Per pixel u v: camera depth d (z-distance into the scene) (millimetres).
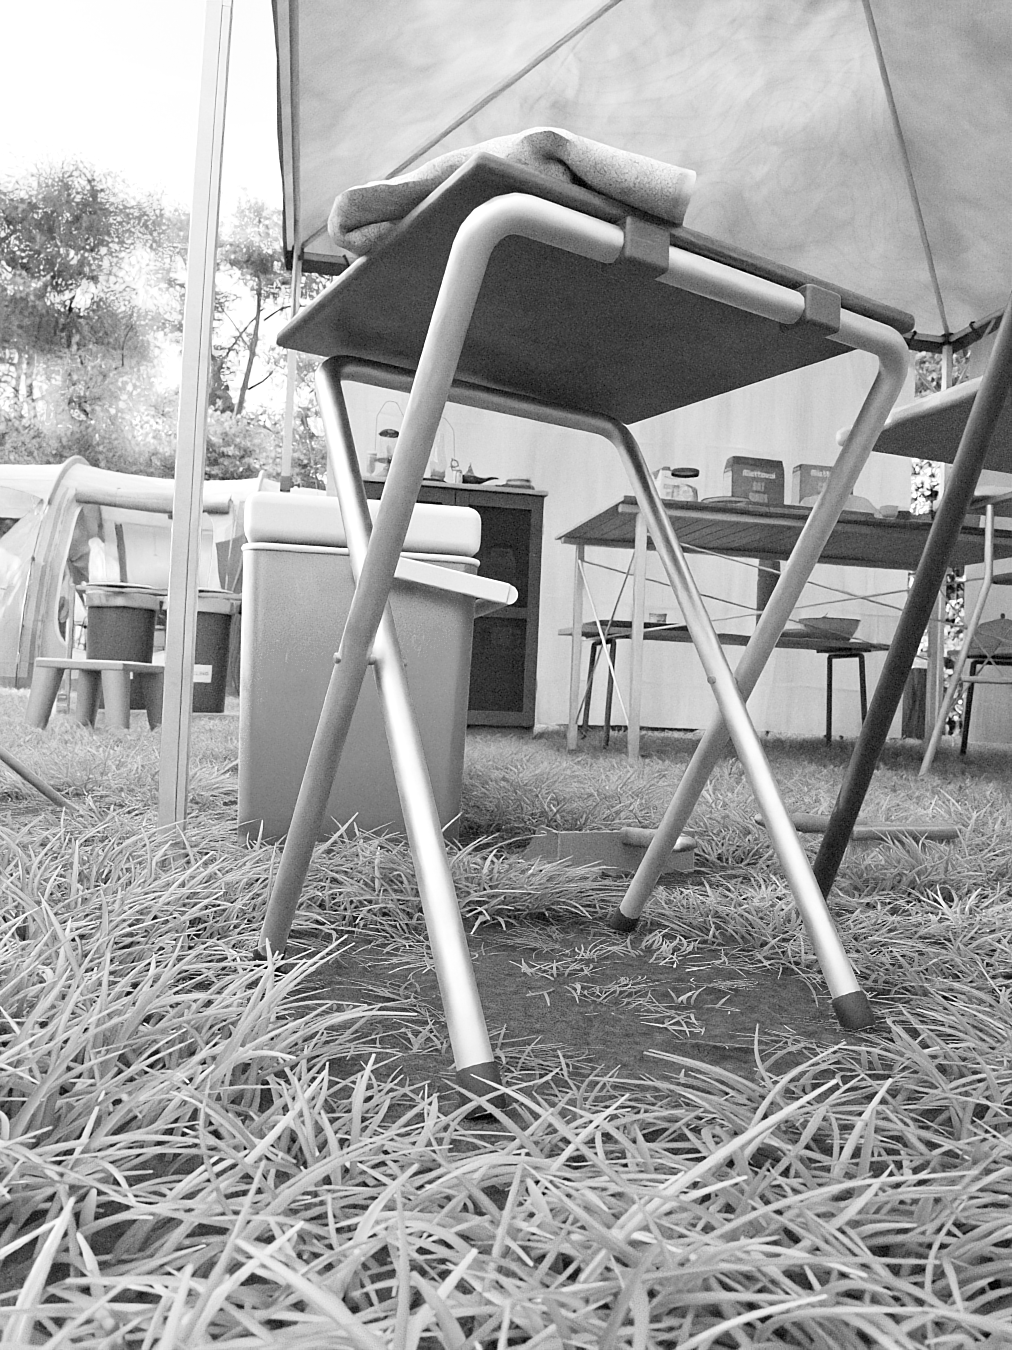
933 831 1132
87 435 30563
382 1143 376
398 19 2724
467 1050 450
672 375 707
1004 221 3682
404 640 1118
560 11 3060
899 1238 285
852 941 760
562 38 3178
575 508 4035
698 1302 254
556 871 833
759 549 3126
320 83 2865
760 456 4227
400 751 524
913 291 4224
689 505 2472
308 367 42725
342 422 639
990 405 665
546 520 4013
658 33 3208
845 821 789
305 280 40230
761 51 3276
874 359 4345
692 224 3869
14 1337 245
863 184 3748
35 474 7900
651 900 894
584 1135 359
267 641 1088
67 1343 241
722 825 1242
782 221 3876
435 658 1126
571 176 490
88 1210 321
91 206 30724
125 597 3997
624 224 474
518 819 1244
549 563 4015
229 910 699
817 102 3446
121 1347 259
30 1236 267
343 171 3453
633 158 464
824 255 4033
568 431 4032
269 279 38498
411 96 3162
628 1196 316
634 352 663
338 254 3902
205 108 952
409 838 505
